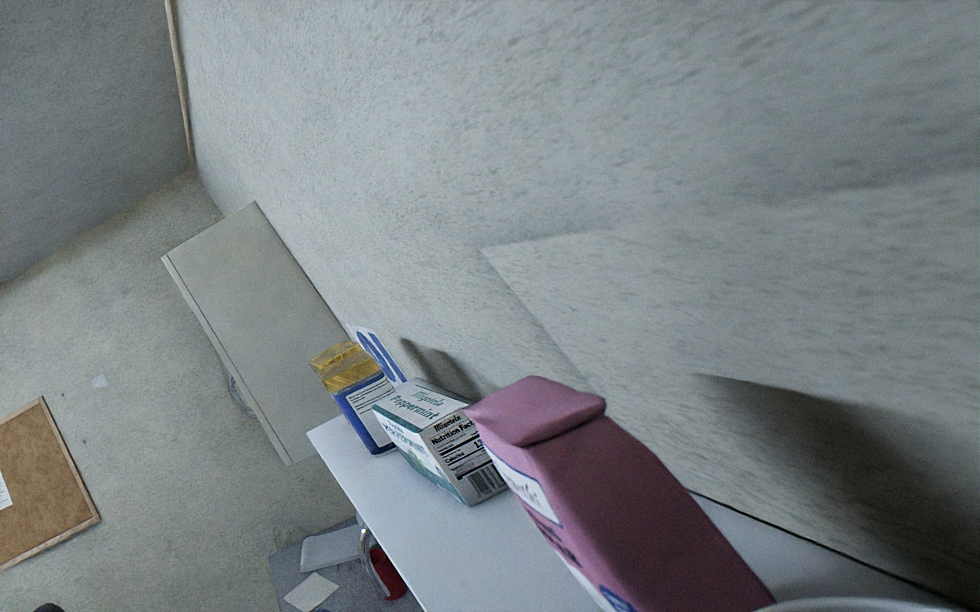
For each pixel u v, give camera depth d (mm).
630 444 264
